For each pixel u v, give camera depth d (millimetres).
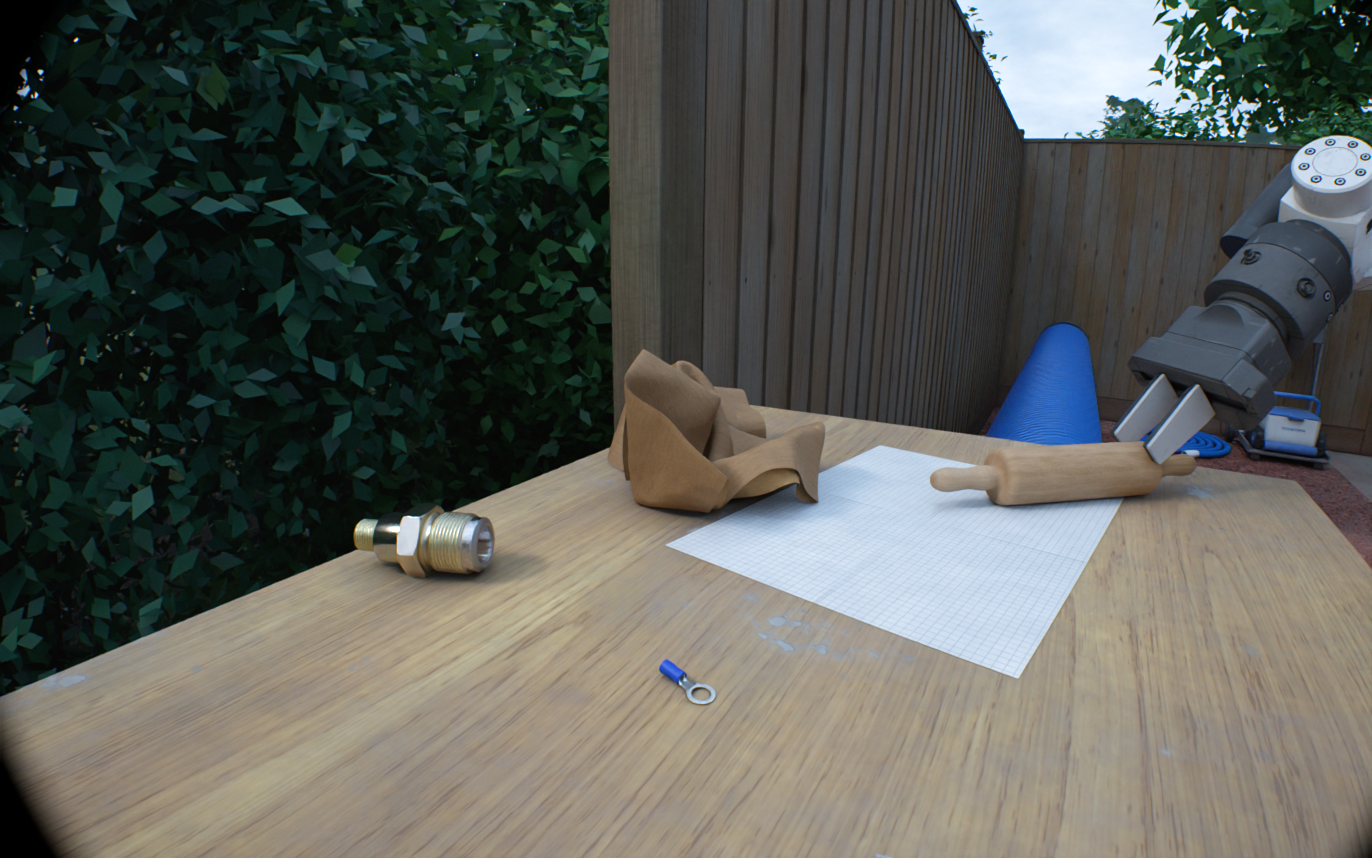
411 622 324
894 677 290
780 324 1072
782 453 451
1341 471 3396
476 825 207
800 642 316
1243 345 454
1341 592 353
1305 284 449
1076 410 1791
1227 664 292
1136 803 215
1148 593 361
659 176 714
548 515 459
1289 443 3486
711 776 233
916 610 345
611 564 390
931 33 1740
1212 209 3866
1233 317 475
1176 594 360
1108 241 4192
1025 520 463
